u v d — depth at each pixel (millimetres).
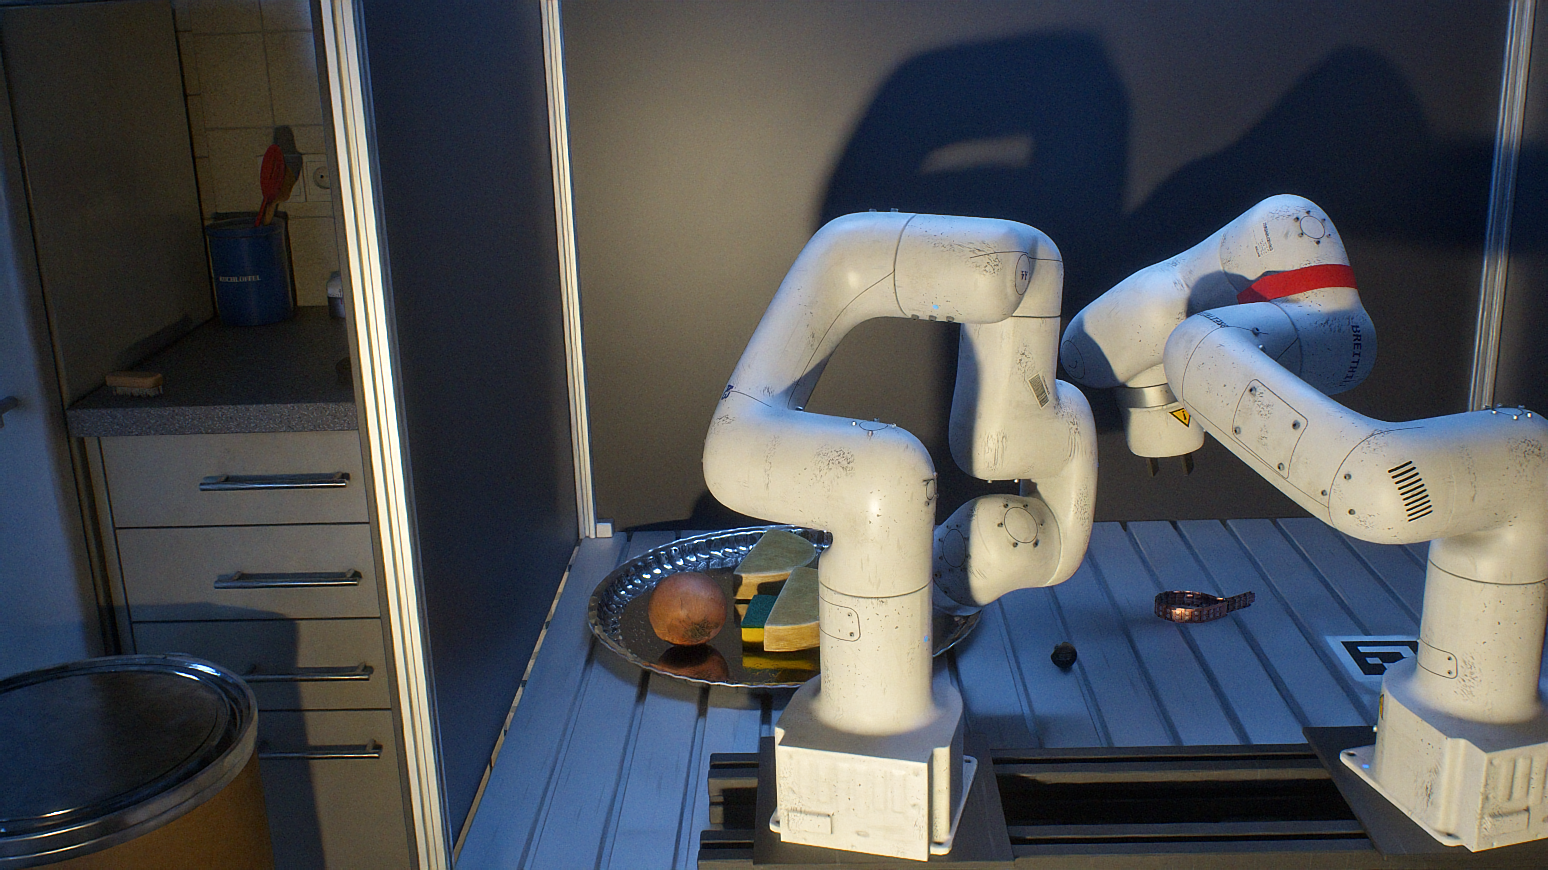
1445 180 1616
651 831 1149
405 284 1035
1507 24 1563
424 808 1023
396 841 2229
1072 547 1231
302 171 2505
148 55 2308
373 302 917
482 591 1247
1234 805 1136
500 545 1321
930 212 1643
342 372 2069
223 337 2377
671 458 1735
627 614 1536
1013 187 1632
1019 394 1181
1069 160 1622
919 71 1599
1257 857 1024
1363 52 1579
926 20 1583
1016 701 1330
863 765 1010
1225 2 1569
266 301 2442
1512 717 1022
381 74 987
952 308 1111
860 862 1019
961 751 1069
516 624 1382
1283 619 1472
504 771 1242
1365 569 1609
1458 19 1566
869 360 1694
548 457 1564
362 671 2125
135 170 2255
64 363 2026
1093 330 1335
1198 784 1132
